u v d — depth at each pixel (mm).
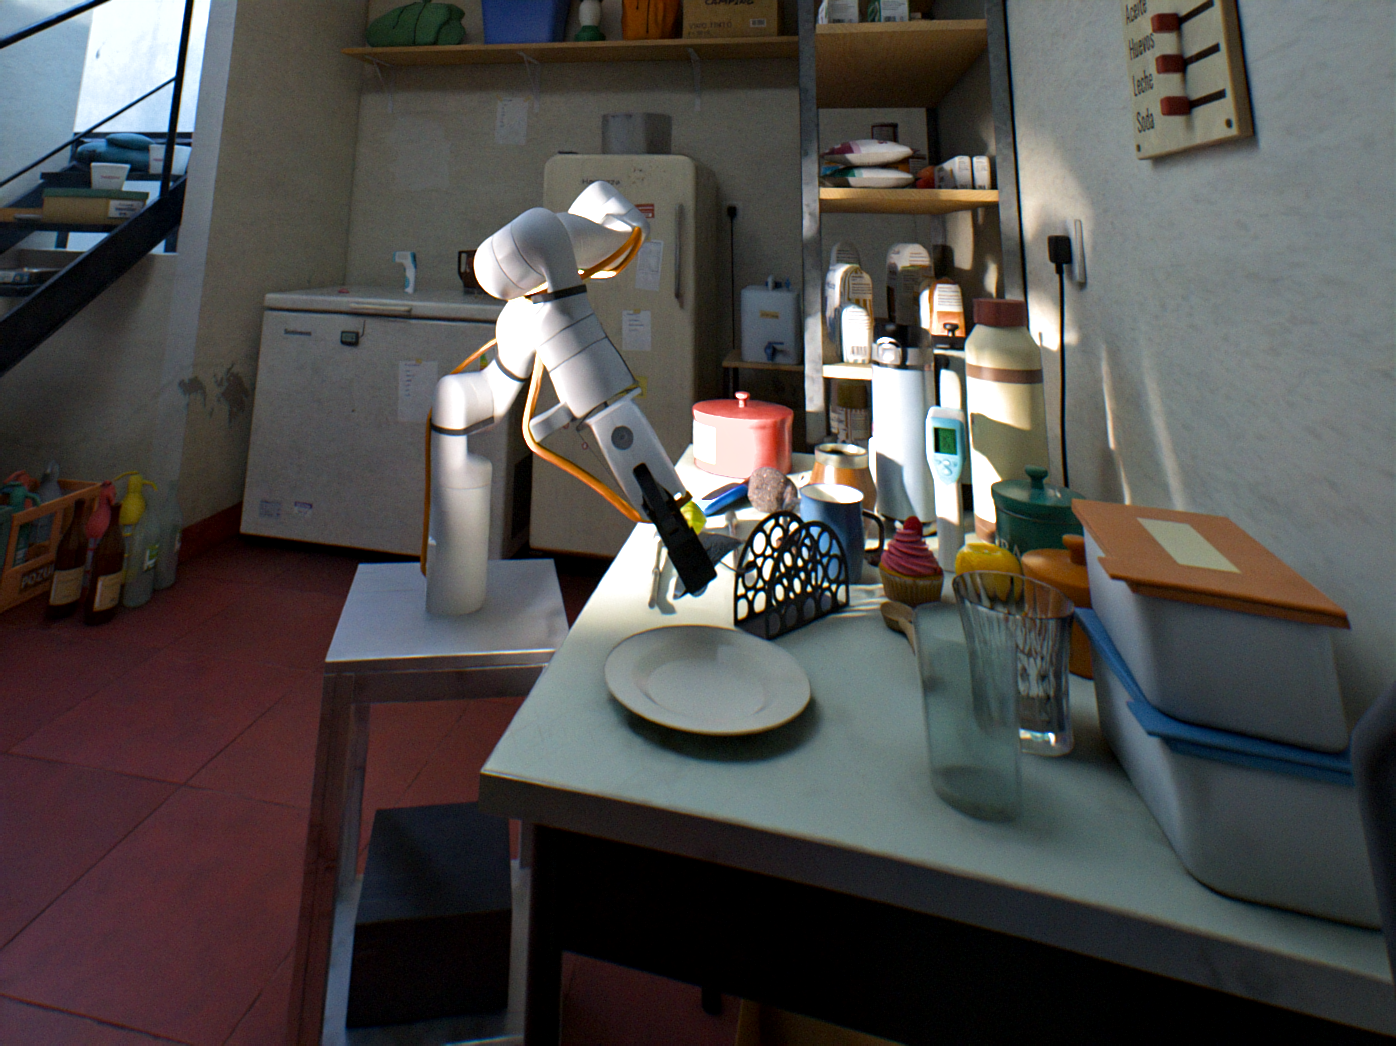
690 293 2888
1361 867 509
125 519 2729
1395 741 391
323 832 1094
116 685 2133
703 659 747
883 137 2307
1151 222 925
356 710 1369
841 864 539
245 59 3248
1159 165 899
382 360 3041
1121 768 632
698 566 775
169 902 1488
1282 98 658
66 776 1803
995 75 1588
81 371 3031
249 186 3250
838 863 539
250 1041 1255
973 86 1990
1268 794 523
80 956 1391
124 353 3005
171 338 2973
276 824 1664
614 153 3240
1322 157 610
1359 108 567
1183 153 839
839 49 1825
